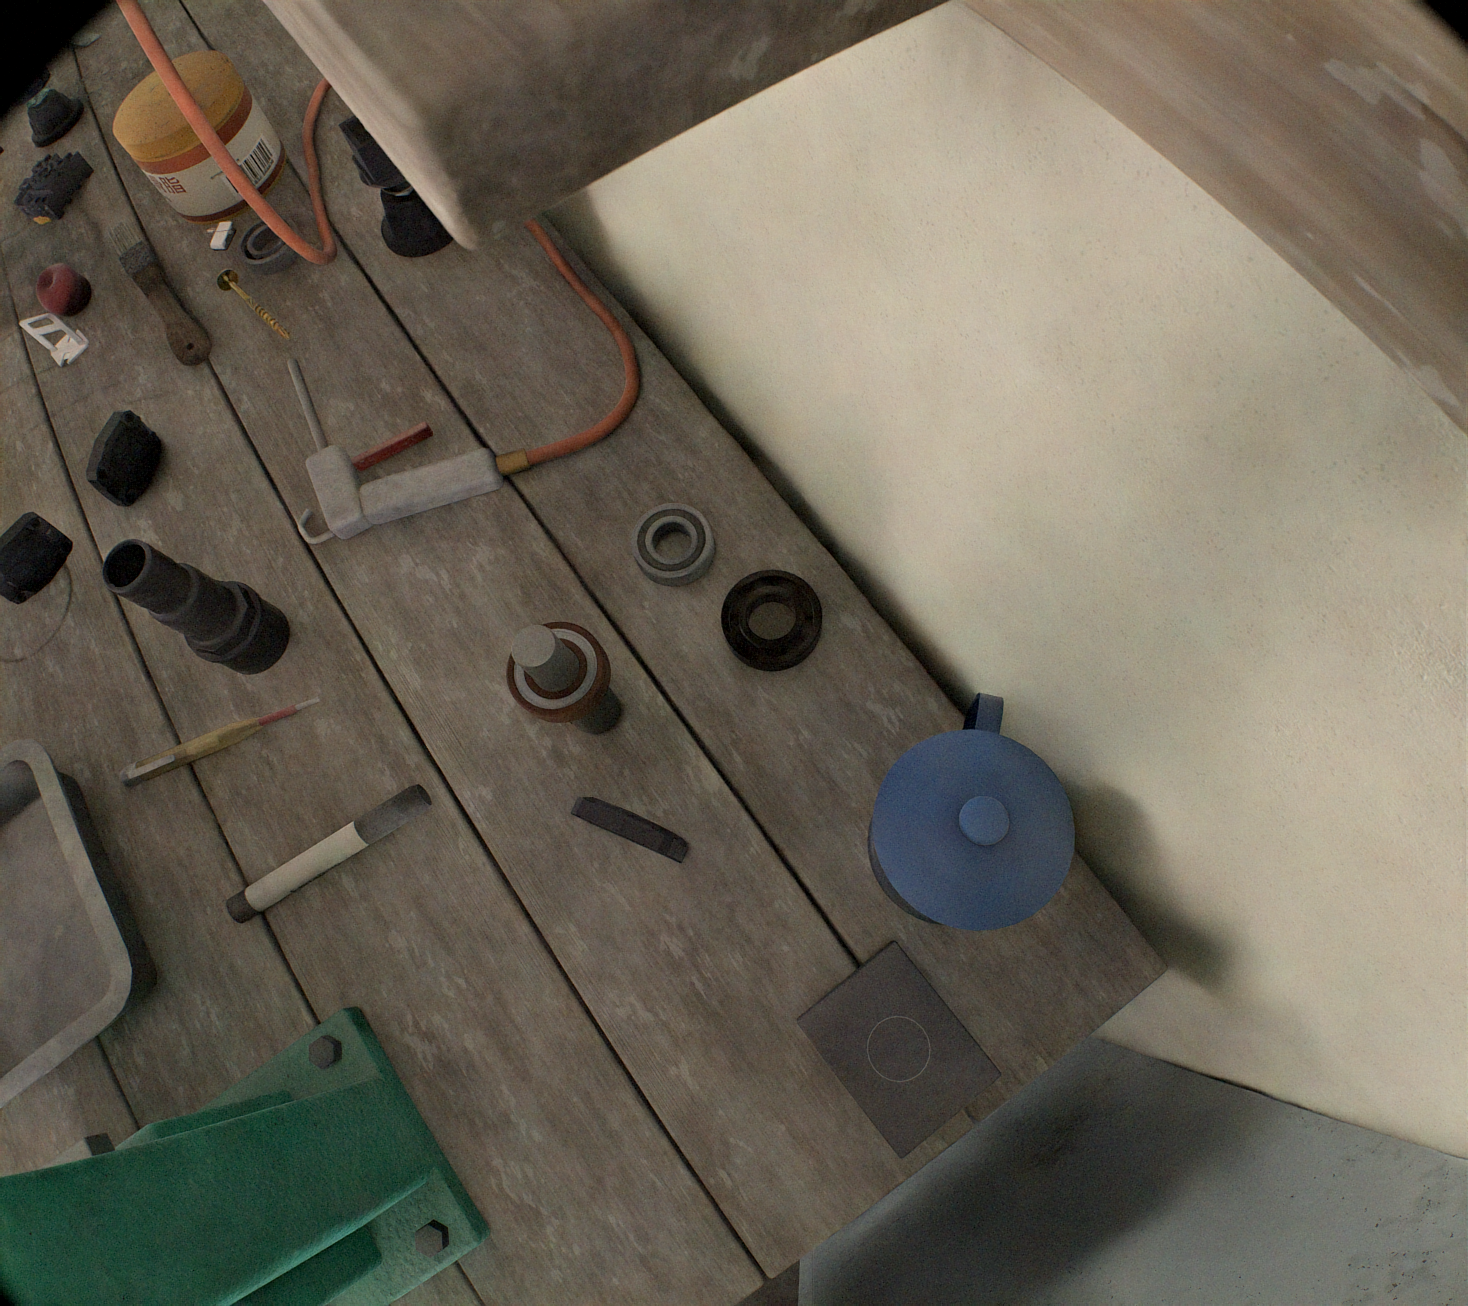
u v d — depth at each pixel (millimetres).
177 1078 463
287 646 533
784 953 467
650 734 504
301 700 523
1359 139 101
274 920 486
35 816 509
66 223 663
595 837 490
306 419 580
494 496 554
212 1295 247
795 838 483
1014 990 455
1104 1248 429
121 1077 464
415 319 598
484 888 485
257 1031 469
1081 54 131
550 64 88
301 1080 441
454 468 538
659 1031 459
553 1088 454
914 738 495
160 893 494
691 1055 455
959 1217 598
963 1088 432
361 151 525
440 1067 459
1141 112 129
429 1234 409
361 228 627
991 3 139
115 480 543
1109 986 453
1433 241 102
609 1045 463
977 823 366
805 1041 454
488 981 471
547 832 492
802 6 100
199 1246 256
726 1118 445
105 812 510
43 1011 474
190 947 484
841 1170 435
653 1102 450
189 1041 469
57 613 552
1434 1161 305
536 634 396
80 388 606
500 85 87
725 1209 433
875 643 512
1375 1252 285
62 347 617
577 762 502
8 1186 202
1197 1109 501
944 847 384
